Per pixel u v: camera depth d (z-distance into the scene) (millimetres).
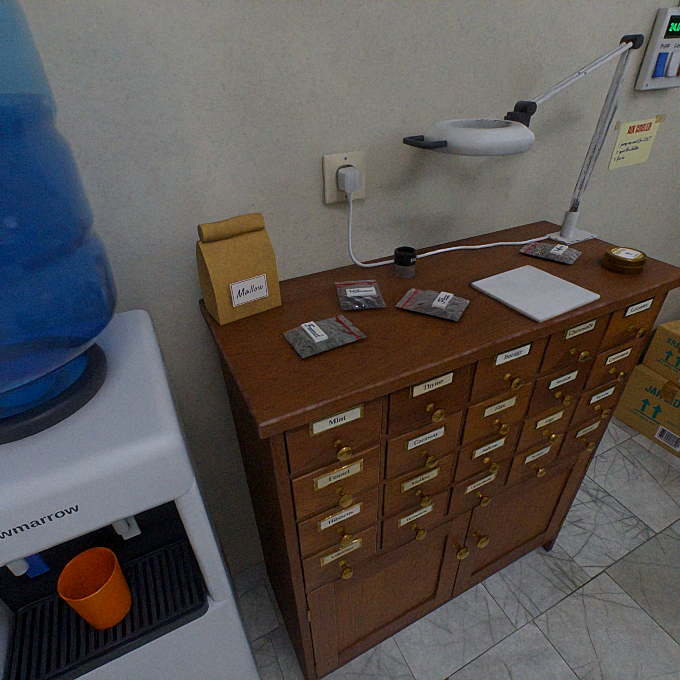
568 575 1272
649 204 1237
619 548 1336
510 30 776
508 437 830
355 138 745
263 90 644
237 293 665
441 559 995
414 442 685
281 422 509
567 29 828
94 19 523
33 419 443
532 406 810
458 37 739
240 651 722
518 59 813
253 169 694
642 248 1337
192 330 785
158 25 553
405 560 910
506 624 1167
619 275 796
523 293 729
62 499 417
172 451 452
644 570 1279
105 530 600
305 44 639
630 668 1079
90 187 606
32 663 538
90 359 525
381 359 596
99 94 560
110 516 454
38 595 603
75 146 575
